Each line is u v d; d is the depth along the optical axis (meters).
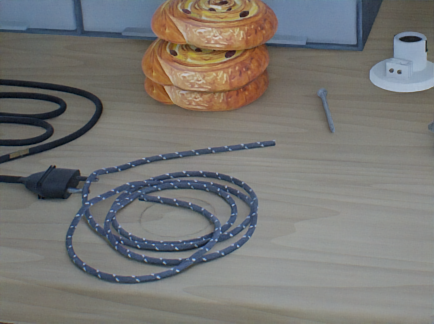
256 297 0.842
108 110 1.122
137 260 0.890
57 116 1.114
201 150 1.034
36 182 0.978
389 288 0.847
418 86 1.136
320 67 1.194
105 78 1.187
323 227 0.923
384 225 0.923
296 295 0.843
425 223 0.923
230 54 1.098
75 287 0.864
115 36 1.279
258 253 0.893
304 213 0.943
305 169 1.007
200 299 0.845
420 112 1.096
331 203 0.955
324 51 1.229
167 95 1.124
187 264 0.872
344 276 0.862
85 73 1.200
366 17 1.241
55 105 1.135
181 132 1.076
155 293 0.853
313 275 0.865
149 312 0.858
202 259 0.881
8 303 0.882
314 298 0.839
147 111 1.117
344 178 0.991
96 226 0.926
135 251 0.901
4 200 0.977
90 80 1.184
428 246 0.894
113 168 1.006
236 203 0.960
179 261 0.879
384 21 1.297
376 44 1.241
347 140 1.051
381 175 0.993
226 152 1.039
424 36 1.164
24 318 0.884
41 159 1.039
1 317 0.888
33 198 0.978
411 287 0.847
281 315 0.835
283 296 0.842
